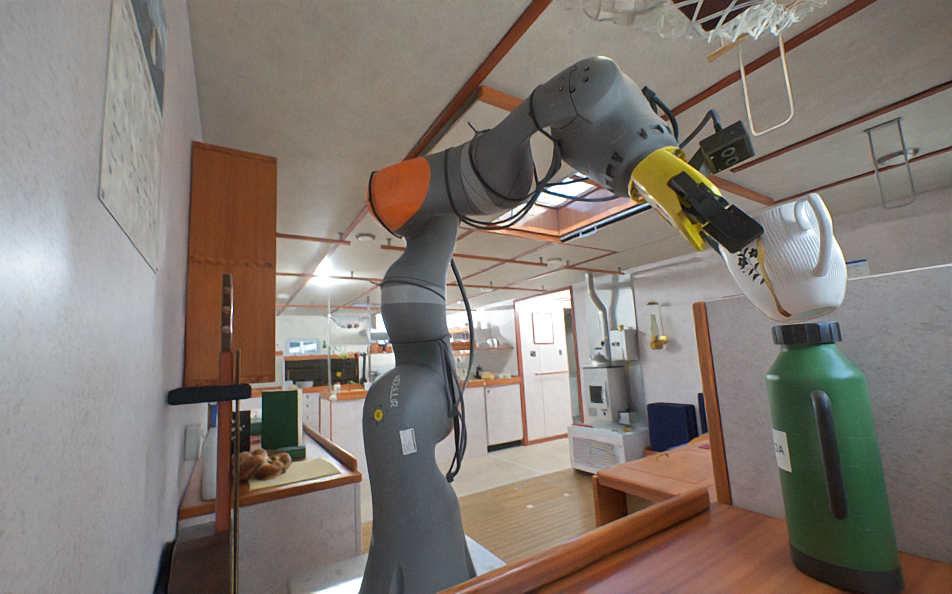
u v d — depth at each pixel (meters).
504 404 5.147
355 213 2.118
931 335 0.468
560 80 0.511
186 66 0.890
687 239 0.434
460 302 5.499
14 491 0.210
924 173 1.985
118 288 0.394
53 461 0.256
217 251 1.026
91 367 0.322
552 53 1.067
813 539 0.433
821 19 1.001
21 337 0.213
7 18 0.194
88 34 0.300
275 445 1.527
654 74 1.169
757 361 0.621
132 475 0.470
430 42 1.009
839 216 2.559
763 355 0.614
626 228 2.465
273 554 0.989
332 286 4.017
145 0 0.472
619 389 3.779
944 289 0.460
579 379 4.420
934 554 0.462
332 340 6.342
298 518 1.029
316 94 1.179
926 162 1.860
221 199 1.047
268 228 1.098
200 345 0.978
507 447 5.163
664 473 1.480
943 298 0.460
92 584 0.337
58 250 0.256
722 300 0.667
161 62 0.581
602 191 2.368
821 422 0.405
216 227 1.032
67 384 0.275
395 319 0.742
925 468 0.470
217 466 0.755
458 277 0.962
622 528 0.519
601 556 0.493
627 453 3.446
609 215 2.323
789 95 0.869
